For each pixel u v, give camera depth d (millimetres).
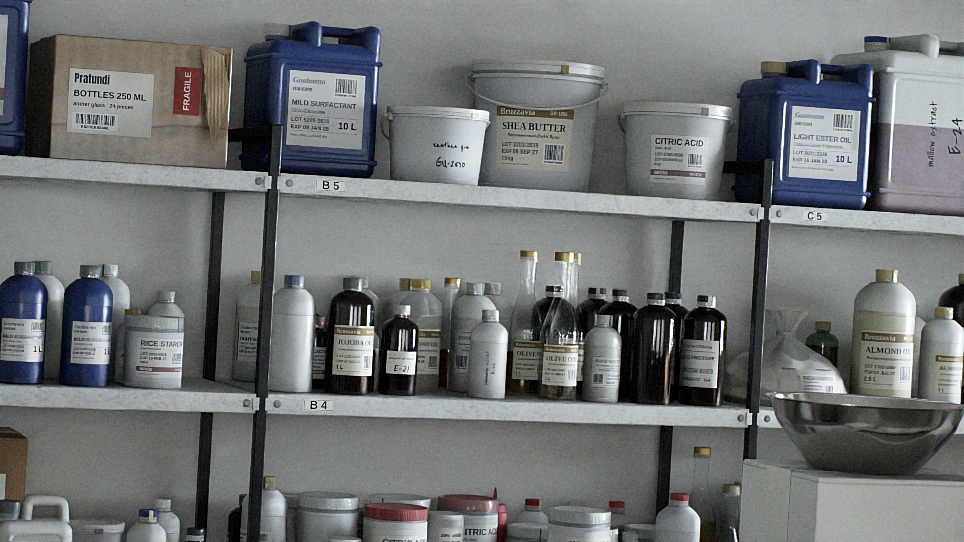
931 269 5627
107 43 4582
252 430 4633
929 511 2042
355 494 5162
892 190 5086
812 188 5020
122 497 4989
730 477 5465
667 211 4899
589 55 5315
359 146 4814
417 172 4779
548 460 5312
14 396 4459
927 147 5117
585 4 5308
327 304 5127
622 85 5344
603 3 5322
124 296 4760
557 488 5321
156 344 4581
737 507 5334
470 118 4783
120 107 4593
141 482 5002
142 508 5004
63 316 4565
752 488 2128
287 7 5076
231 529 4973
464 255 5229
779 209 4986
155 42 4613
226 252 5048
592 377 4929
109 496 4980
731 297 5452
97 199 4951
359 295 4734
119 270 4972
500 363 4845
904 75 5089
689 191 4953
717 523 5458
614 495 5369
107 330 4564
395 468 5191
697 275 5421
